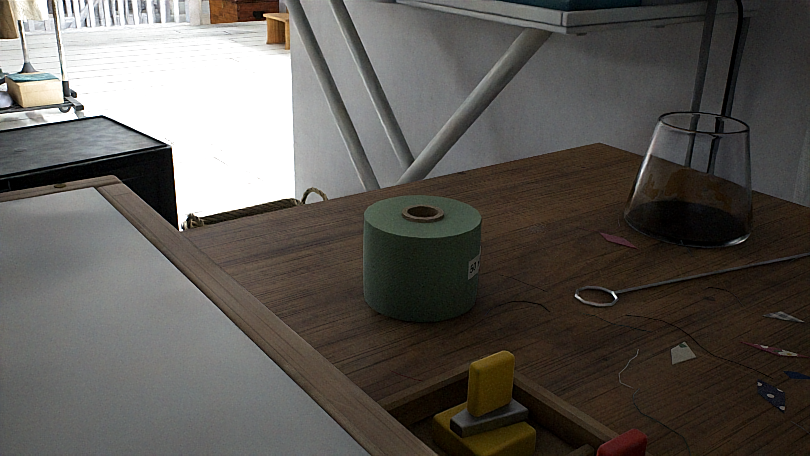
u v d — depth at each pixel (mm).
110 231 348
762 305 461
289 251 516
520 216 585
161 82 4633
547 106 1500
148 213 368
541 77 1498
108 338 263
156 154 1945
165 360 251
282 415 226
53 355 252
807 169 1066
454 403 348
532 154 1560
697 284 485
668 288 479
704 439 342
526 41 1167
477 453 301
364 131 2049
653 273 498
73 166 1802
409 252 415
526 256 518
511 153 1609
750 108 1166
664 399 369
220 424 221
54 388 235
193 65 5137
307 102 2267
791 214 604
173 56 5418
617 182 665
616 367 394
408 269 419
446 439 316
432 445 324
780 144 1140
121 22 6465
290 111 4062
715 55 1195
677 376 388
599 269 502
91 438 214
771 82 1132
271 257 506
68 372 243
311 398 234
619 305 456
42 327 269
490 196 624
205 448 211
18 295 290
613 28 918
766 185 1171
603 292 471
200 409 227
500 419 312
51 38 5987
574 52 1419
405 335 418
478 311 445
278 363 252
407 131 1892
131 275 307
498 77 1234
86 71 4872
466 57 1662
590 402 365
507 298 461
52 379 240
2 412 224
